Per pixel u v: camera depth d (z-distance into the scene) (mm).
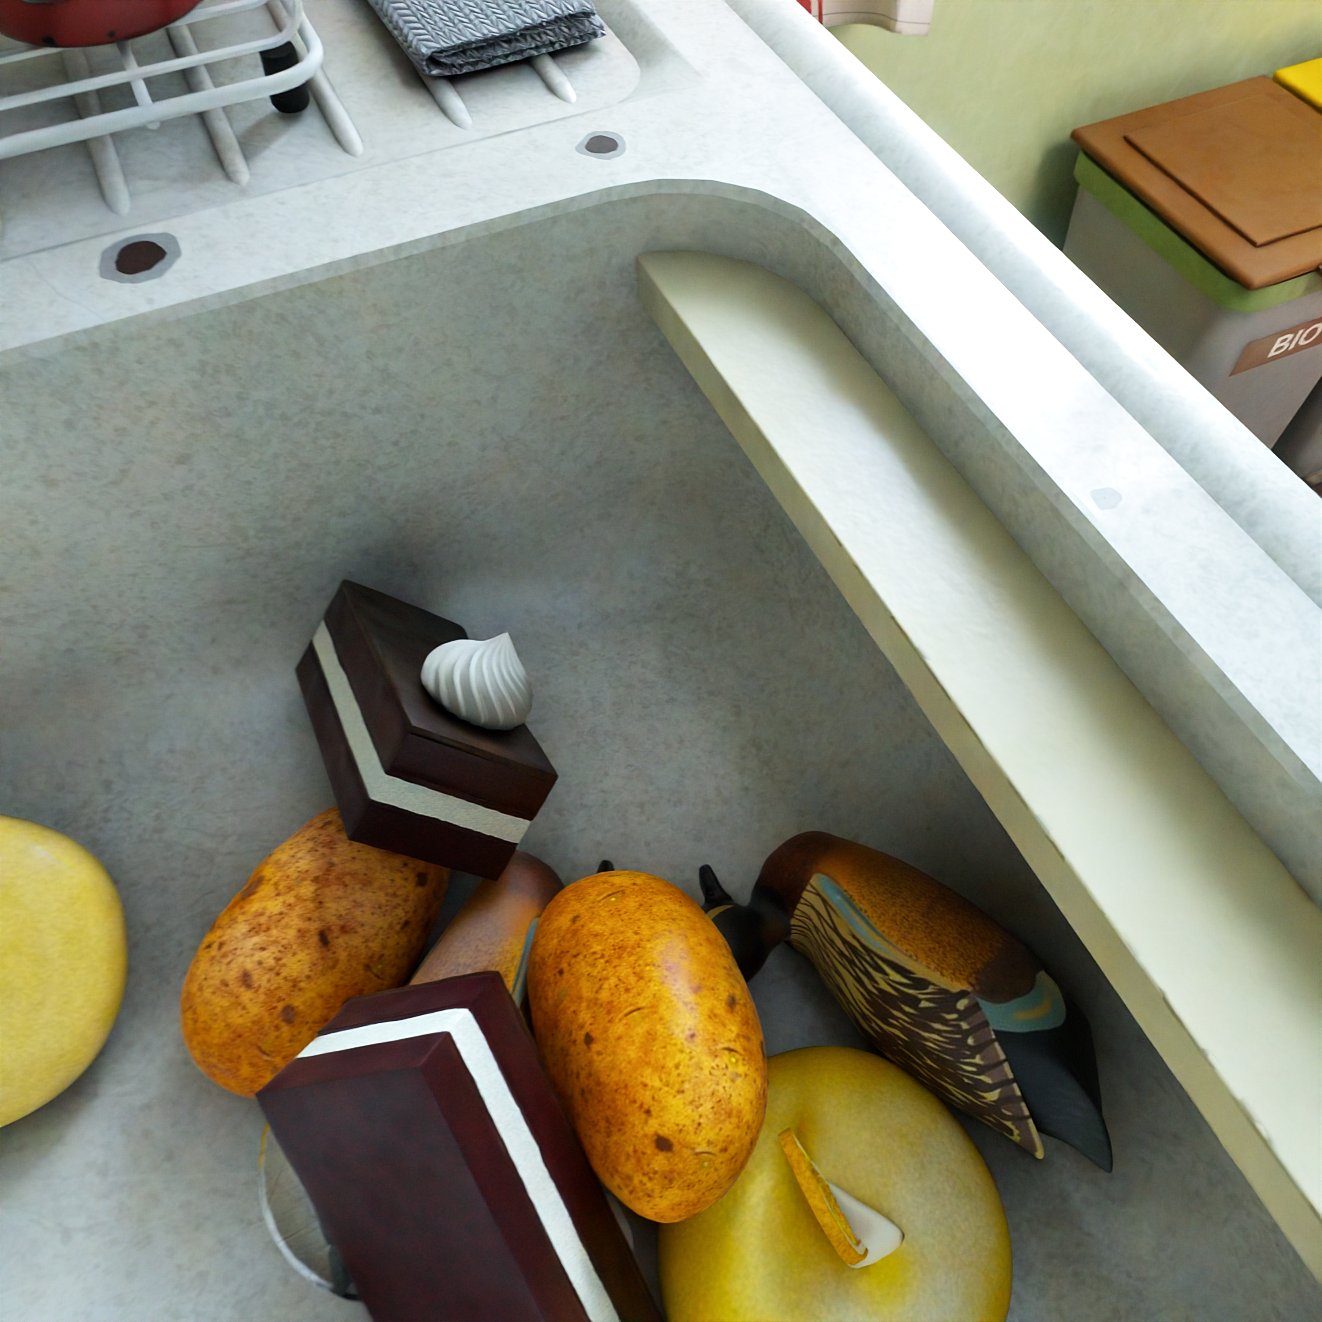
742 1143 295
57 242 370
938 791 404
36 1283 345
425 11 423
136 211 380
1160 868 264
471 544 462
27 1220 355
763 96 405
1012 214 356
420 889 372
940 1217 314
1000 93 1144
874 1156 322
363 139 403
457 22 419
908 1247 309
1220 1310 330
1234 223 1075
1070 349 327
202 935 407
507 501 454
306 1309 342
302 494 410
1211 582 280
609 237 387
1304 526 283
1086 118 1220
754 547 477
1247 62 1258
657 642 477
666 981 313
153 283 347
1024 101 1166
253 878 367
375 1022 292
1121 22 1141
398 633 399
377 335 376
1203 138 1154
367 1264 285
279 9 449
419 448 417
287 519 415
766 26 427
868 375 359
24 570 384
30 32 380
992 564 316
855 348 366
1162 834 269
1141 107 1242
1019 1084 327
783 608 469
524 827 360
